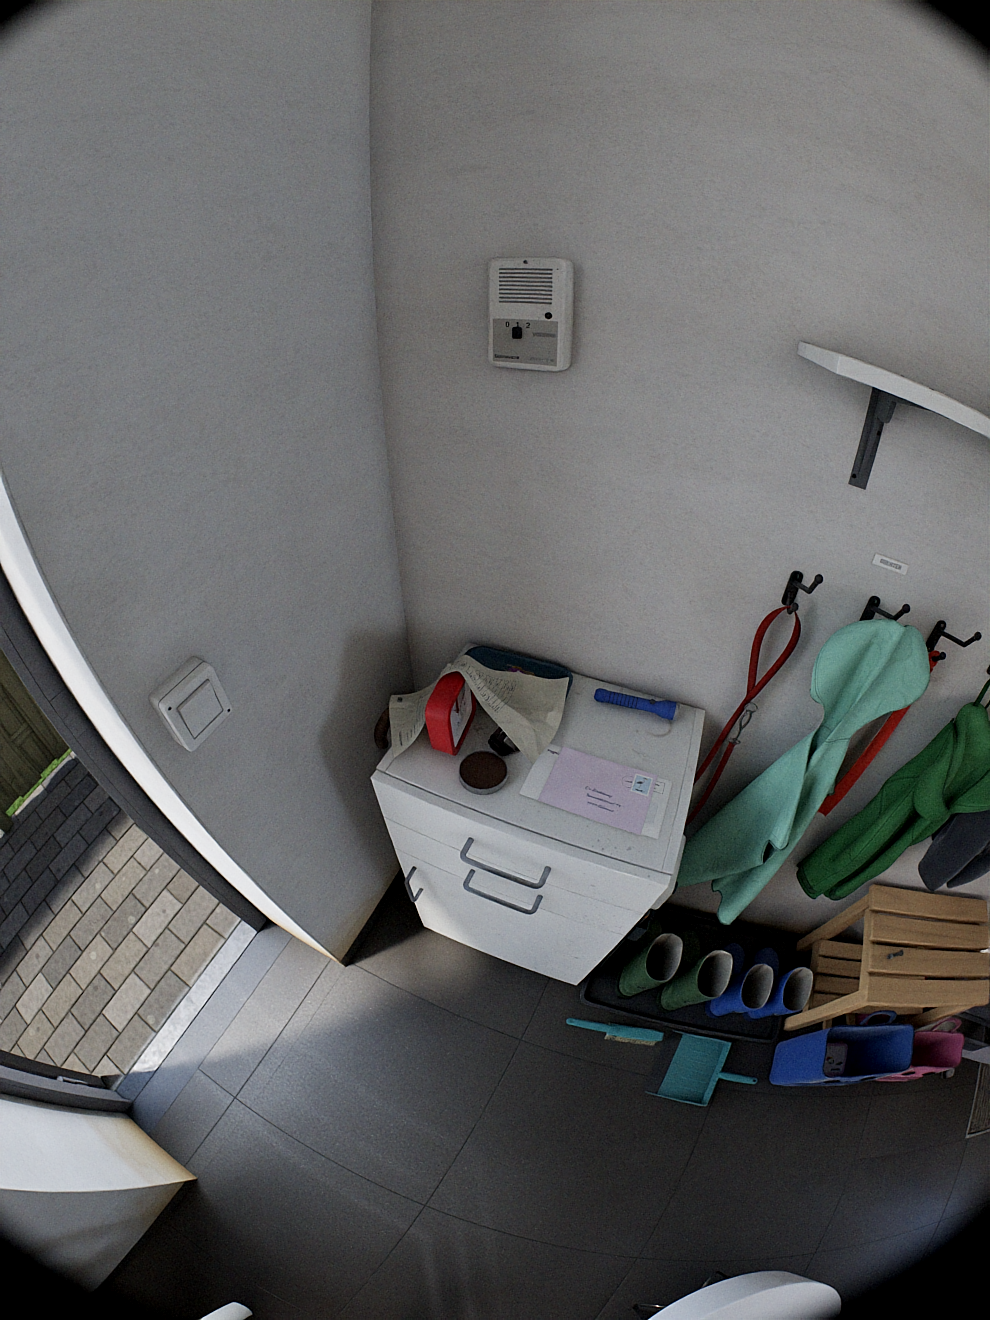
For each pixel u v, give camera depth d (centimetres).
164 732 51.7
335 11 23.7
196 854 96.7
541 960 103.7
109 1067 74.5
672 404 56.9
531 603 87.2
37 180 15.0
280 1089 84.6
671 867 60.3
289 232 44.1
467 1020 106.9
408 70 35.7
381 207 53.1
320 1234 46.9
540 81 33.3
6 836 131.1
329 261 52.2
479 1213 57.6
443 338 64.1
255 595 62.1
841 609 61.0
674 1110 78.8
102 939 110.3
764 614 68.1
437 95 38.2
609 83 30.8
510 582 86.4
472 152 43.7
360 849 110.9
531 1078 92.1
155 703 48.0
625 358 55.8
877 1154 42.2
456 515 82.8
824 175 28.2
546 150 40.7
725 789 93.2
